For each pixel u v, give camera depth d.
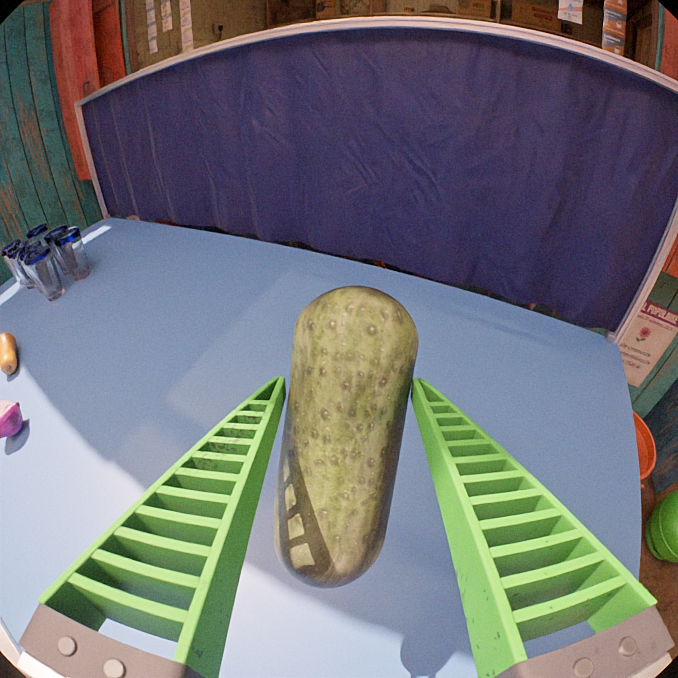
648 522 0.848
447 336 0.602
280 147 0.718
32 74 0.870
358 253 0.814
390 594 0.292
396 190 0.666
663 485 0.897
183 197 0.961
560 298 0.640
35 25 0.695
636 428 0.798
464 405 0.485
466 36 0.395
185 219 1.019
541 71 0.384
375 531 0.126
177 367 0.546
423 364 0.550
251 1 1.769
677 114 0.285
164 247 0.911
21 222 1.217
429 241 0.697
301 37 0.513
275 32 0.491
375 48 0.483
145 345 0.588
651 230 0.442
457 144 0.536
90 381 0.514
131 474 0.389
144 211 1.085
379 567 0.317
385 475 0.128
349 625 0.267
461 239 0.660
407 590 0.294
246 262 0.814
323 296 0.137
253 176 0.787
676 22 0.238
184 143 0.825
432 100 0.506
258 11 1.890
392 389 0.128
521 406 0.478
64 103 1.034
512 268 0.650
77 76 0.895
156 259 0.855
